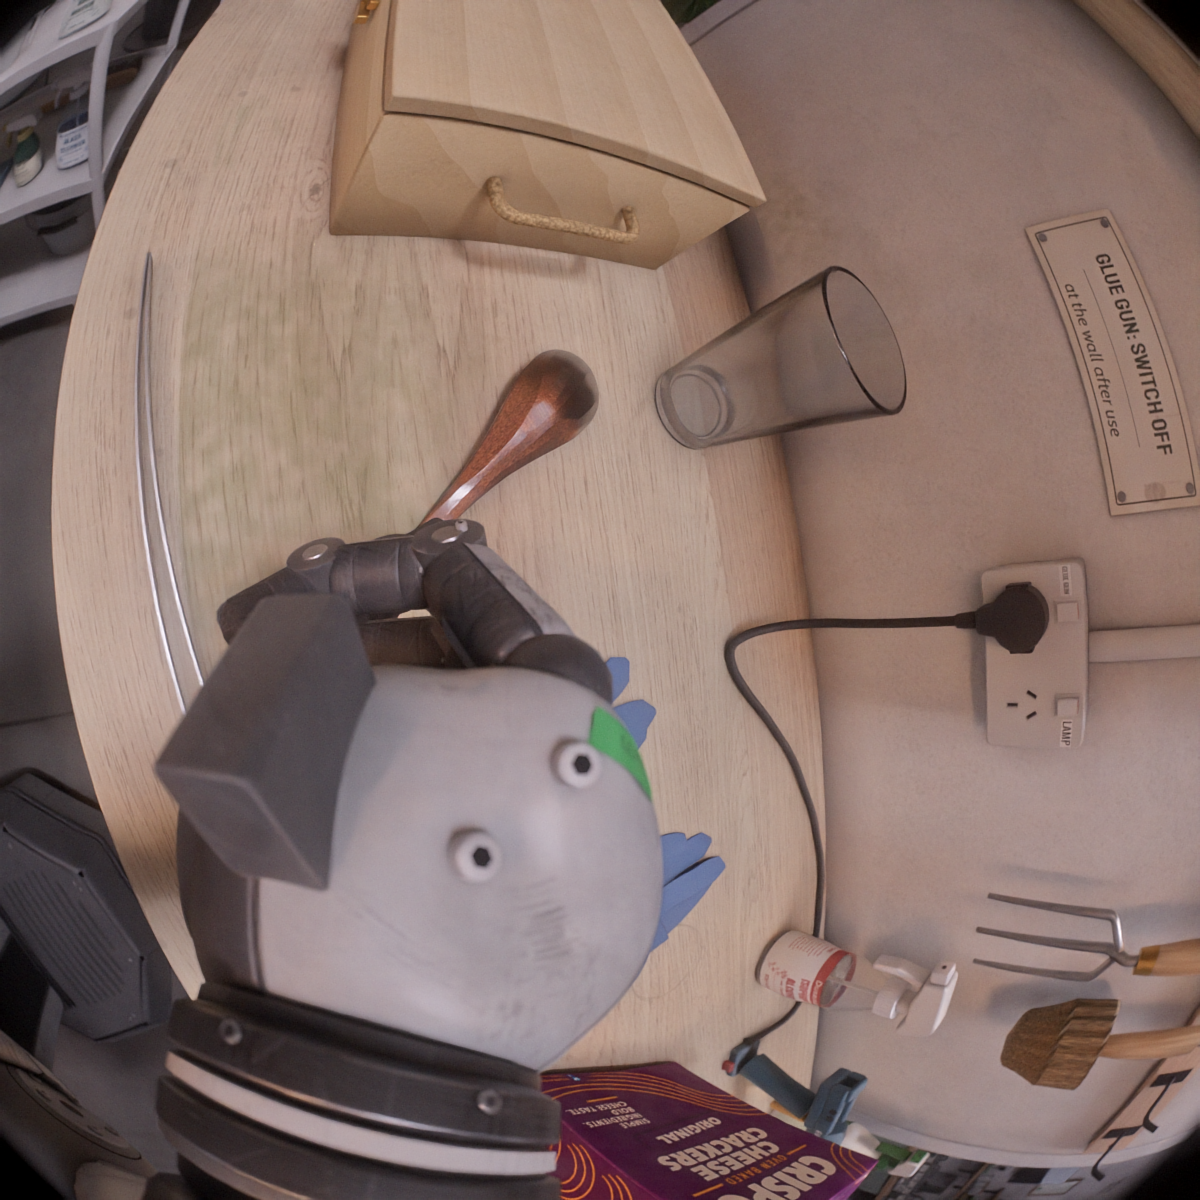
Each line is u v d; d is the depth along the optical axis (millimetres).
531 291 314
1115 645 229
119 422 181
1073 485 257
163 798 185
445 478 279
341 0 213
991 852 324
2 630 606
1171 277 144
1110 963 168
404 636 135
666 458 366
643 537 350
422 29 152
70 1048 425
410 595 124
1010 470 295
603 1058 305
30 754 622
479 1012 52
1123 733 236
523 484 305
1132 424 208
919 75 230
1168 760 201
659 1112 243
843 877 448
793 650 432
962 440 321
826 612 443
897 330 342
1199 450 167
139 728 183
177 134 170
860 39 249
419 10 150
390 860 56
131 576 186
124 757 176
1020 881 299
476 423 290
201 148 184
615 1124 221
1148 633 209
